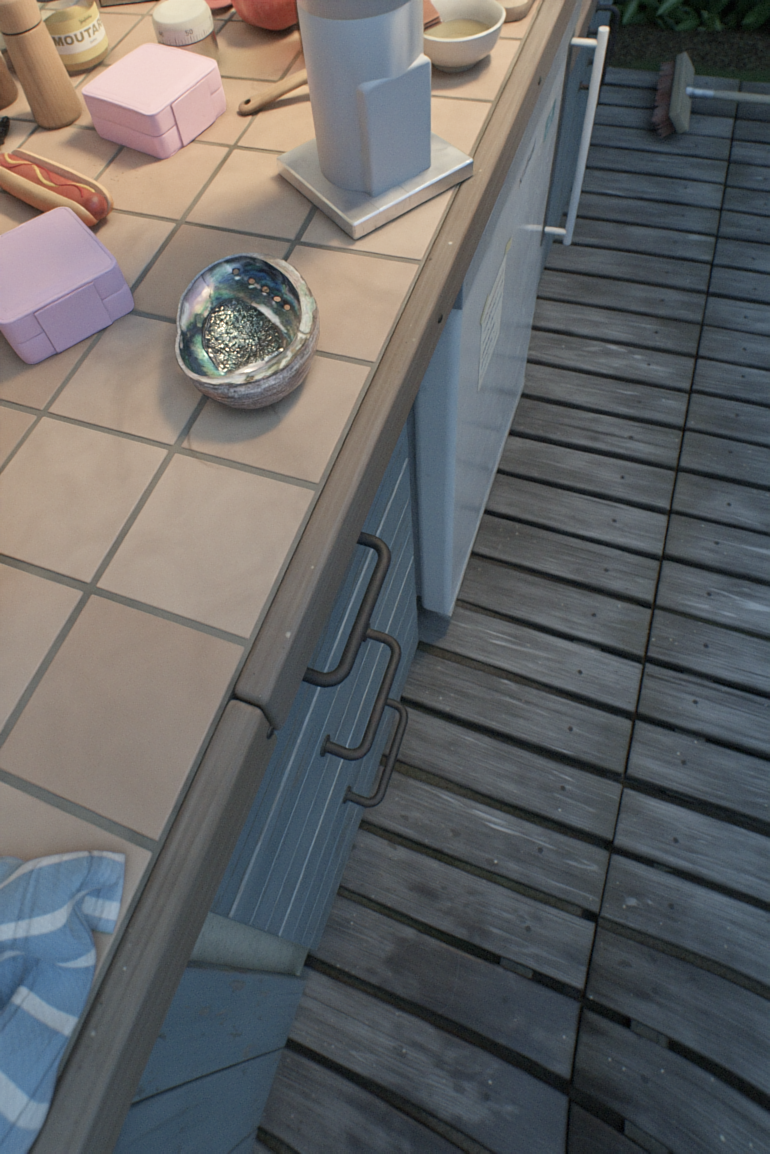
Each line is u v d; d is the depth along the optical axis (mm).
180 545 497
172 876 386
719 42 2337
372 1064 1035
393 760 982
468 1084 1011
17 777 426
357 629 608
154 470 534
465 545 1297
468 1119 993
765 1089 984
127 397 578
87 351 614
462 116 728
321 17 548
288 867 763
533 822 1196
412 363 571
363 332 585
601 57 986
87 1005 360
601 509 1469
